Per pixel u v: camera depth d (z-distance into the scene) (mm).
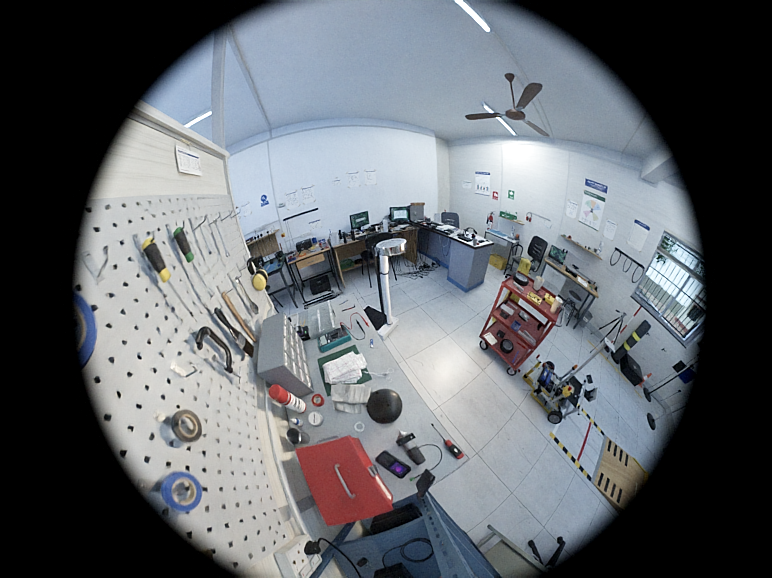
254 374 392
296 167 1593
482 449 680
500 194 2292
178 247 125
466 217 3462
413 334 1781
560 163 785
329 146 1617
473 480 472
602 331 857
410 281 2639
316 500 133
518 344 1263
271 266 1881
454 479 527
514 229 2341
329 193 2136
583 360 850
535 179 1415
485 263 2195
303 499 144
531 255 2153
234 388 248
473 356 1449
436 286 2483
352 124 1489
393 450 379
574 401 428
